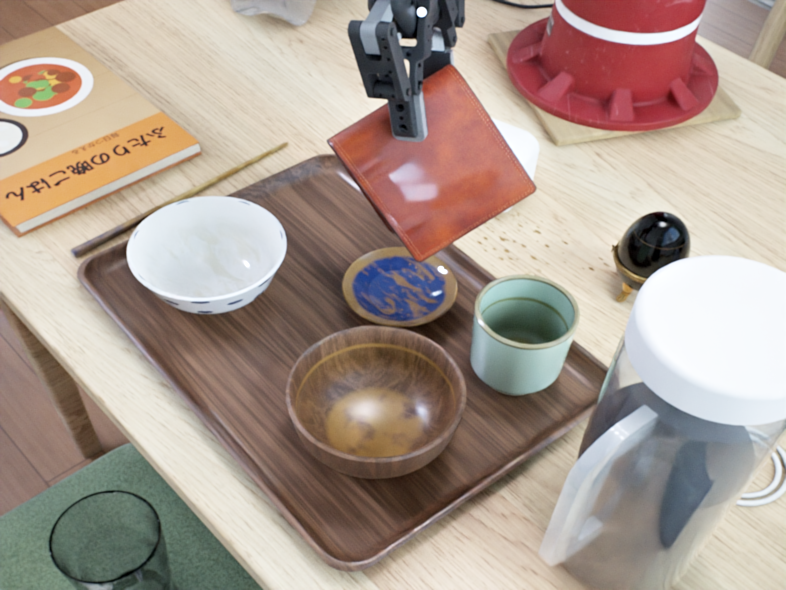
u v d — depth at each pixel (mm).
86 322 747
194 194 848
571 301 664
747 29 2289
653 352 428
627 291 769
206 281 756
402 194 635
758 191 875
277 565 616
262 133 909
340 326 746
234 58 989
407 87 568
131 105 906
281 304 759
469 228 651
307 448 625
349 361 679
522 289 689
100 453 1448
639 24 856
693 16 871
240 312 752
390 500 645
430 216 642
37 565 871
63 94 914
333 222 823
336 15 1049
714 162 901
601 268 803
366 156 624
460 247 815
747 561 628
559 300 679
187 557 881
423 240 647
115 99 911
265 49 1001
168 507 914
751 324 436
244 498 648
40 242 803
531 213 846
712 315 439
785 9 1304
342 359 675
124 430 692
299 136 907
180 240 762
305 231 815
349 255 797
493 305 694
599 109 918
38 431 1471
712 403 420
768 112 955
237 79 965
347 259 794
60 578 863
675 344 428
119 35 1010
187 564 876
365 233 816
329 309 757
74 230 814
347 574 613
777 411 423
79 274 757
